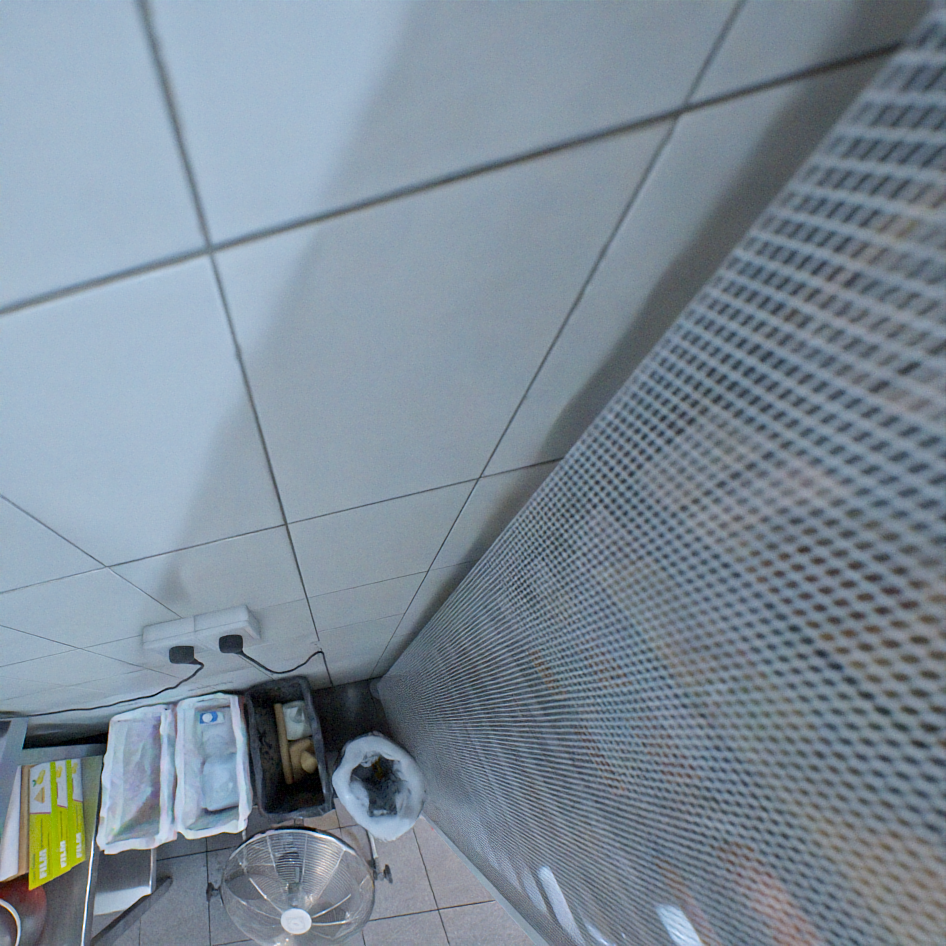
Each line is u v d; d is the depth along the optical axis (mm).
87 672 624
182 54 92
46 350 150
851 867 163
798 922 269
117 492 234
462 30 97
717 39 106
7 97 94
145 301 140
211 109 101
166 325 149
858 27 109
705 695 208
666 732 345
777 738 192
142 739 1185
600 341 195
